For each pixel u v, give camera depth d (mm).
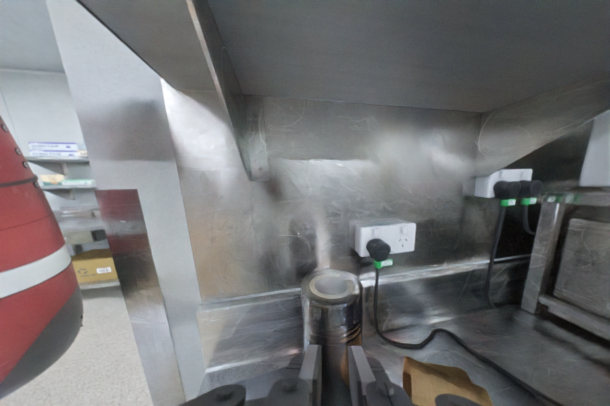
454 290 412
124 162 259
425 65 212
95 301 1612
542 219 398
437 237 404
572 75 240
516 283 456
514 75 237
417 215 381
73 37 225
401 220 375
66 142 1697
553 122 276
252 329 320
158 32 158
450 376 281
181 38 165
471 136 375
